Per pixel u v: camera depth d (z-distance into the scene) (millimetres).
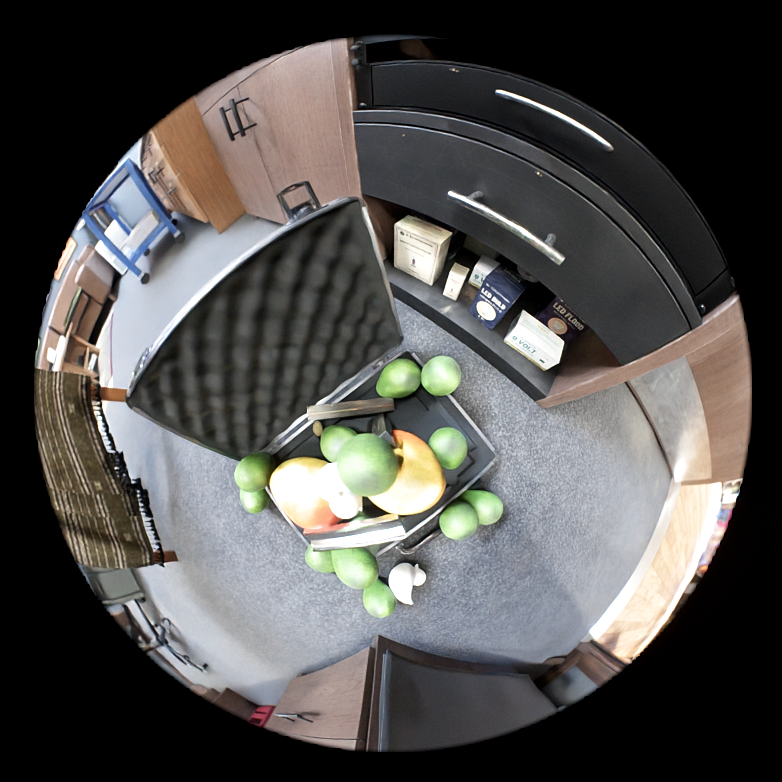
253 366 269
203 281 555
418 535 393
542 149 81
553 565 356
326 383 389
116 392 278
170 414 204
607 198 73
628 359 184
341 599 351
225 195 491
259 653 259
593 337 322
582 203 100
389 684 137
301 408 383
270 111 110
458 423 404
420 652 294
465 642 306
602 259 131
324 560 279
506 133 86
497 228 203
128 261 388
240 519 390
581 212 109
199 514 384
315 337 309
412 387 361
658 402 351
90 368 501
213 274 560
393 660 209
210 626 264
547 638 270
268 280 206
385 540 267
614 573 309
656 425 391
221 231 621
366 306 330
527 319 386
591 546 356
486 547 382
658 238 58
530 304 457
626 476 398
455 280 397
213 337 201
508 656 266
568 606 305
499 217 157
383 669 184
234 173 339
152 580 269
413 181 205
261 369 287
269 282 211
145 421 437
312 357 327
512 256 224
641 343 151
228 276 168
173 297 551
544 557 365
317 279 244
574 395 332
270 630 304
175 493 392
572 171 77
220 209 528
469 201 162
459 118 96
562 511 392
